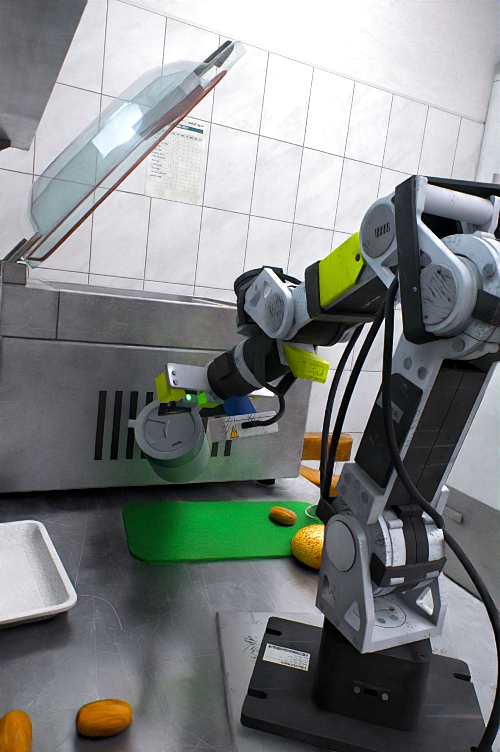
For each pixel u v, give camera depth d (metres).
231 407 0.620
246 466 0.873
